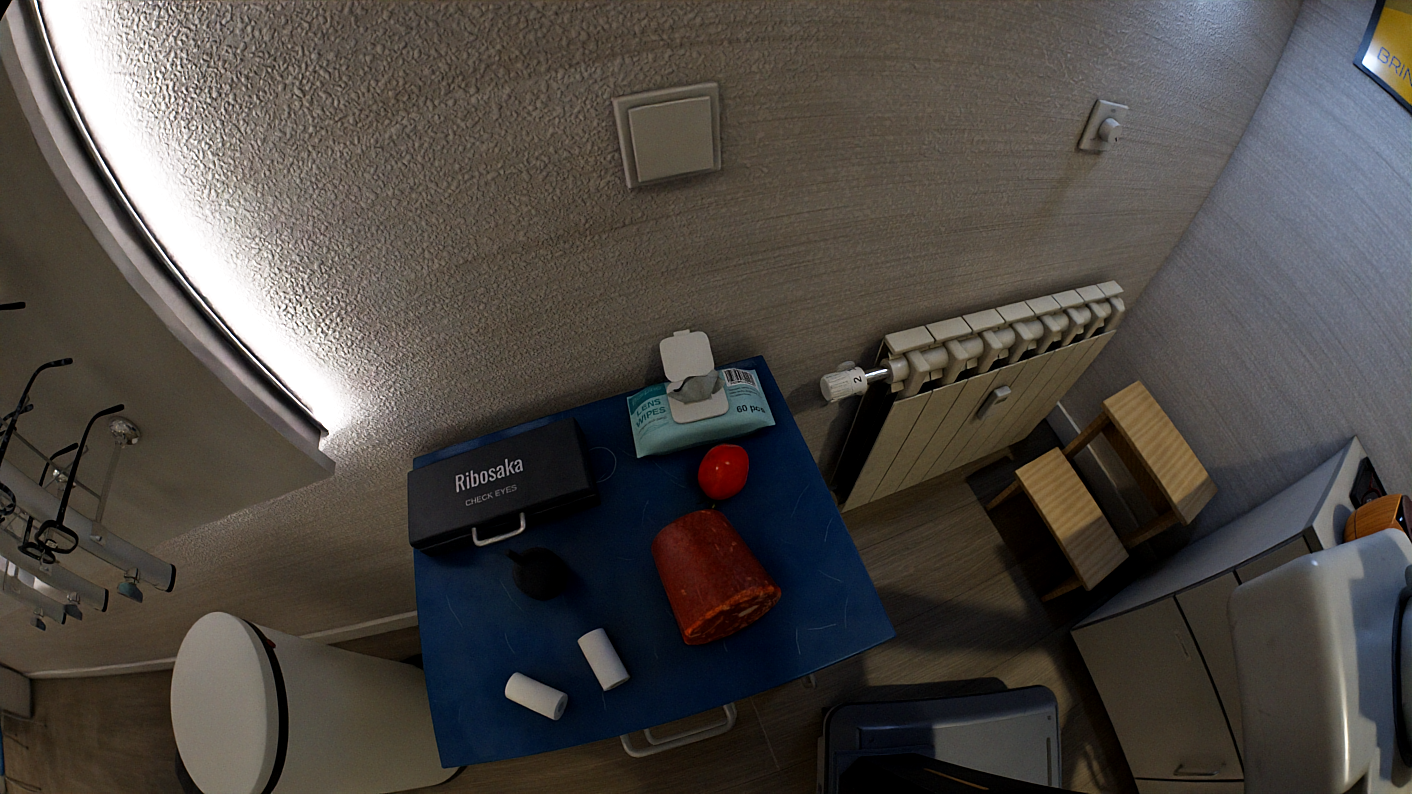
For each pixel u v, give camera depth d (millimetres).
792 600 477
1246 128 538
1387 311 351
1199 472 877
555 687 421
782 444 579
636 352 593
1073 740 941
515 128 316
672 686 428
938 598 1190
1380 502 299
